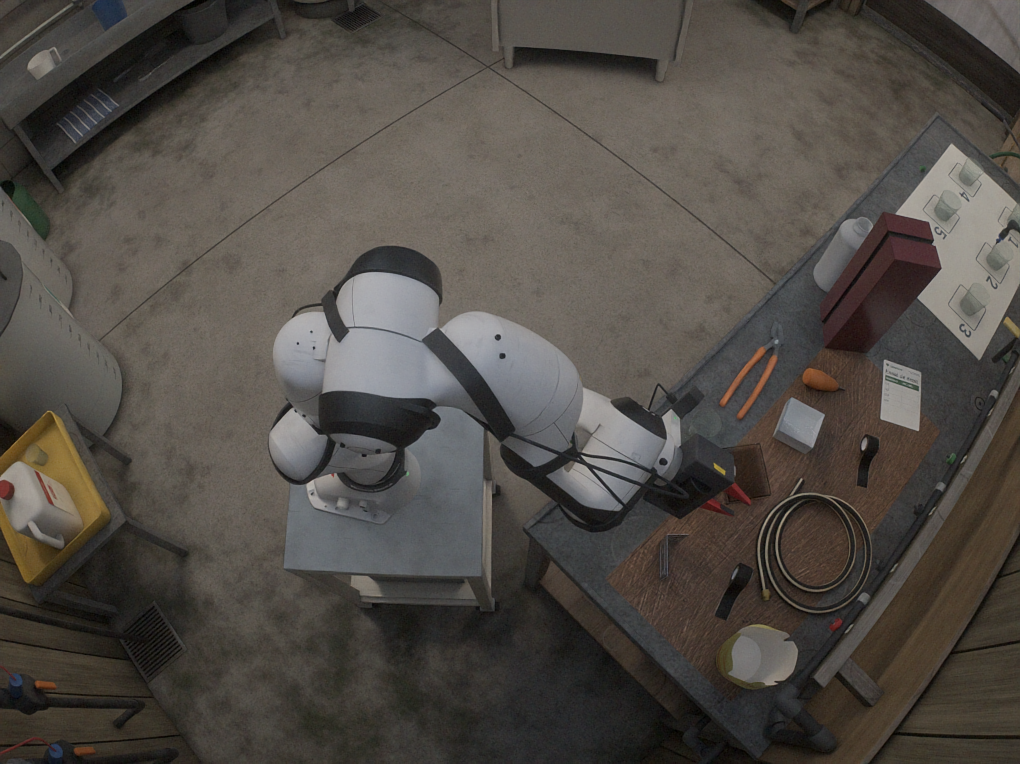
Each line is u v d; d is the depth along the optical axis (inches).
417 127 106.50
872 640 41.67
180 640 74.21
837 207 99.70
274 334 91.31
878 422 51.45
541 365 27.43
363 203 100.13
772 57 115.18
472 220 98.34
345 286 27.74
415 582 69.43
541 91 109.69
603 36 102.35
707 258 95.36
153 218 100.81
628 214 98.56
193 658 73.50
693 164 102.77
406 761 69.08
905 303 46.24
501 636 75.15
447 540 49.70
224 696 71.71
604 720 70.84
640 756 68.89
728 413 52.09
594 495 35.08
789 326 55.18
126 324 92.68
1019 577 29.61
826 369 53.48
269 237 98.09
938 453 50.18
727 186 100.97
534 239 96.80
